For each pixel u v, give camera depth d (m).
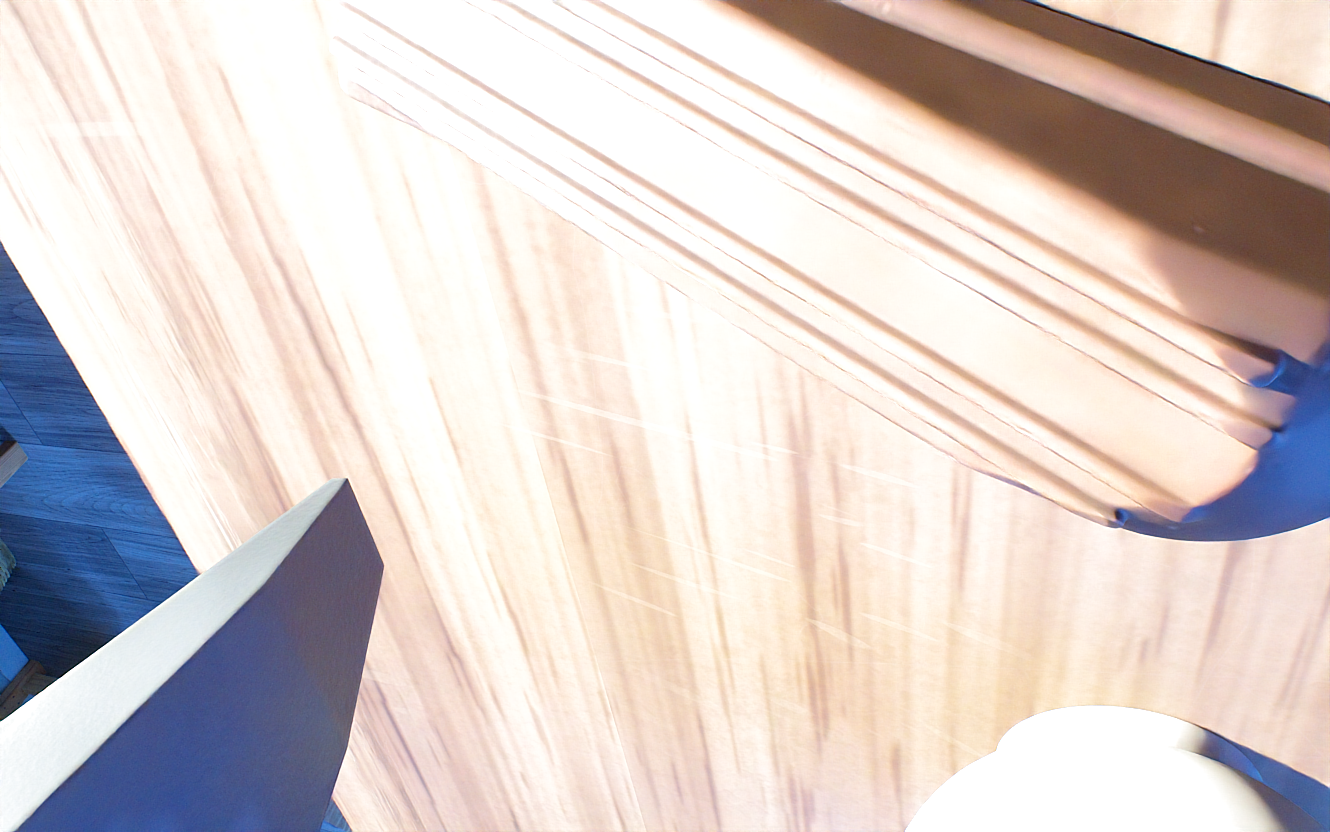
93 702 0.067
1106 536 0.149
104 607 2.293
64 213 0.186
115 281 0.193
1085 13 0.108
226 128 0.160
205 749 0.071
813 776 0.213
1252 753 0.165
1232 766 0.163
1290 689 0.154
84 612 2.347
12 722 0.067
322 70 0.147
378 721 0.268
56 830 0.060
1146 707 0.167
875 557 0.168
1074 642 0.164
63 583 2.291
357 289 0.172
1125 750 0.154
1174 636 0.156
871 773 0.205
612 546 0.190
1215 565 0.145
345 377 0.187
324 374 0.188
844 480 0.160
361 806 0.306
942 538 0.160
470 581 0.213
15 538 2.235
